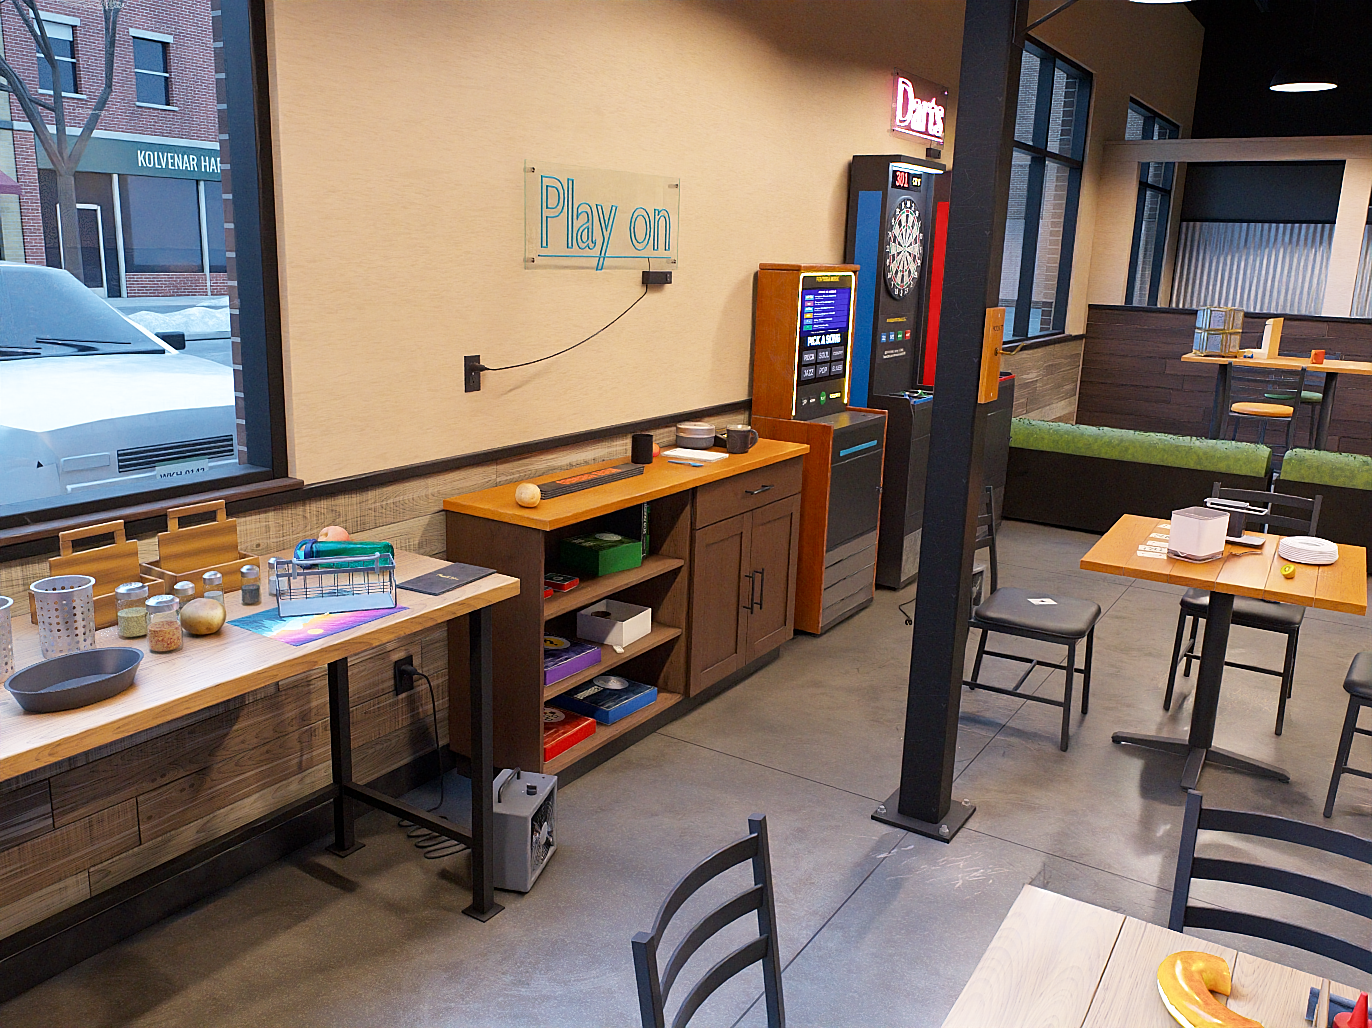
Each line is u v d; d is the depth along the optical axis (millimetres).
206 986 2589
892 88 5819
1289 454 6491
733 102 4539
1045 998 1483
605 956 2744
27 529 2397
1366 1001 1193
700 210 4454
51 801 2539
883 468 5352
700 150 4389
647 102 4050
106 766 2638
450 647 3534
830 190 5394
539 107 3571
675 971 1577
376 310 3132
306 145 2856
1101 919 1664
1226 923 1879
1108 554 3686
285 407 2961
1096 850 3309
